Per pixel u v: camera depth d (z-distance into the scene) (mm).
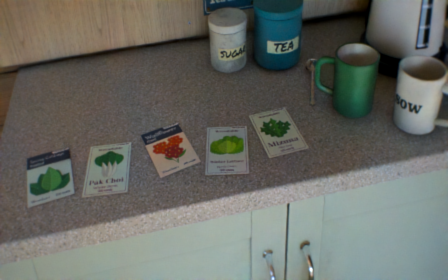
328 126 877
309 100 940
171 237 802
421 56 851
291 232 856
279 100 945
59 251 738
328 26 1160
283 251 875
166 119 918
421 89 800
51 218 745
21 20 1034
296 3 990
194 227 803
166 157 833
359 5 1186
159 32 1111
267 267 886
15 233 726
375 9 981
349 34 1126
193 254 842
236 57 1014
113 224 735
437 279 1027
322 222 872
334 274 948
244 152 833
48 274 784
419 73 866
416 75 869
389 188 856
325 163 805
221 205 762
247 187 773
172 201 758
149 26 1099
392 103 919
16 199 779
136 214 742
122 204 759
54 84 1030
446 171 866
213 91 980
